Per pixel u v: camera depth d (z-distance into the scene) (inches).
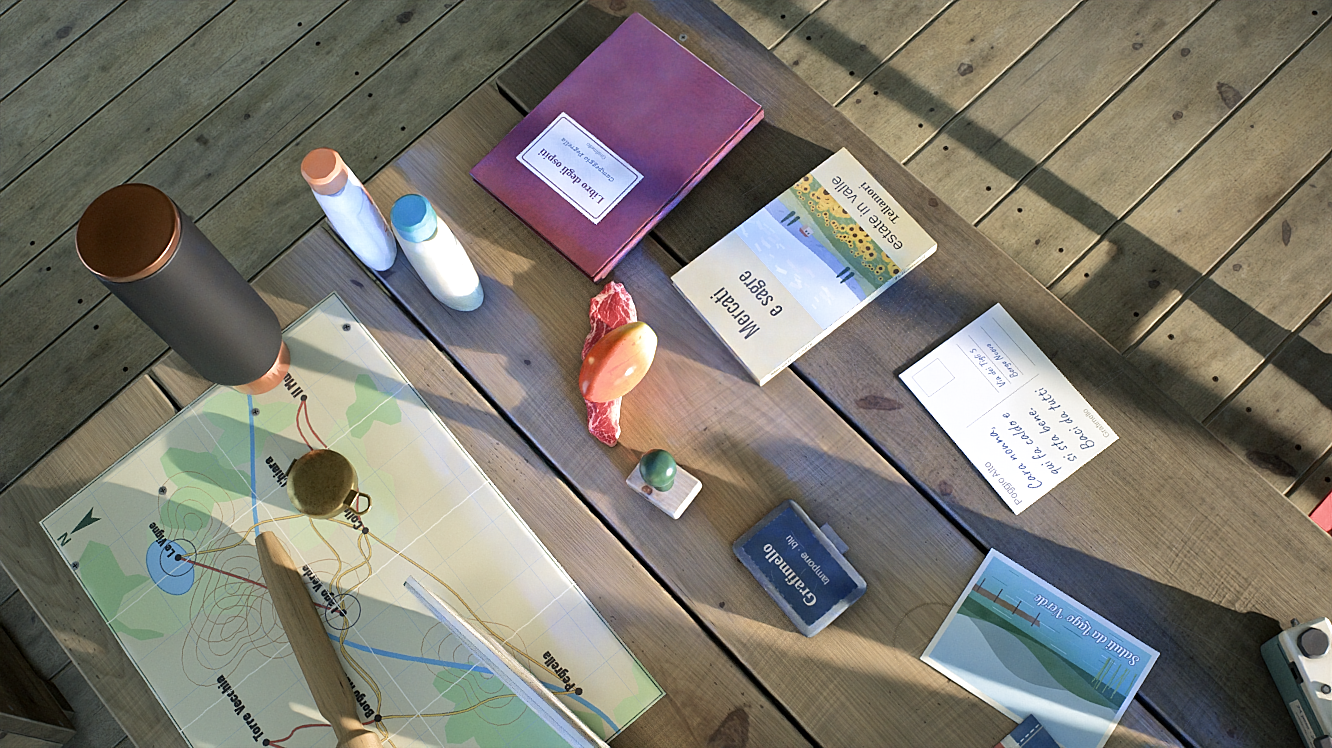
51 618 47.78
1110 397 46.40
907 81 84.78
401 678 45.83
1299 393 76.19
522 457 47.88
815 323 47.73
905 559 45.40
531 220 49.97
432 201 51.40
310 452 48.08
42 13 93.27
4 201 88.83
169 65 90.82
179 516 48.48
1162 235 79.93
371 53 89.44
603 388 46.23
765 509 46.41
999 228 81.11
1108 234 80.50
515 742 44.81
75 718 77.50
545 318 49.44
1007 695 43.65
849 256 48.39
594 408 47.79
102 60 91.50
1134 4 84.87
